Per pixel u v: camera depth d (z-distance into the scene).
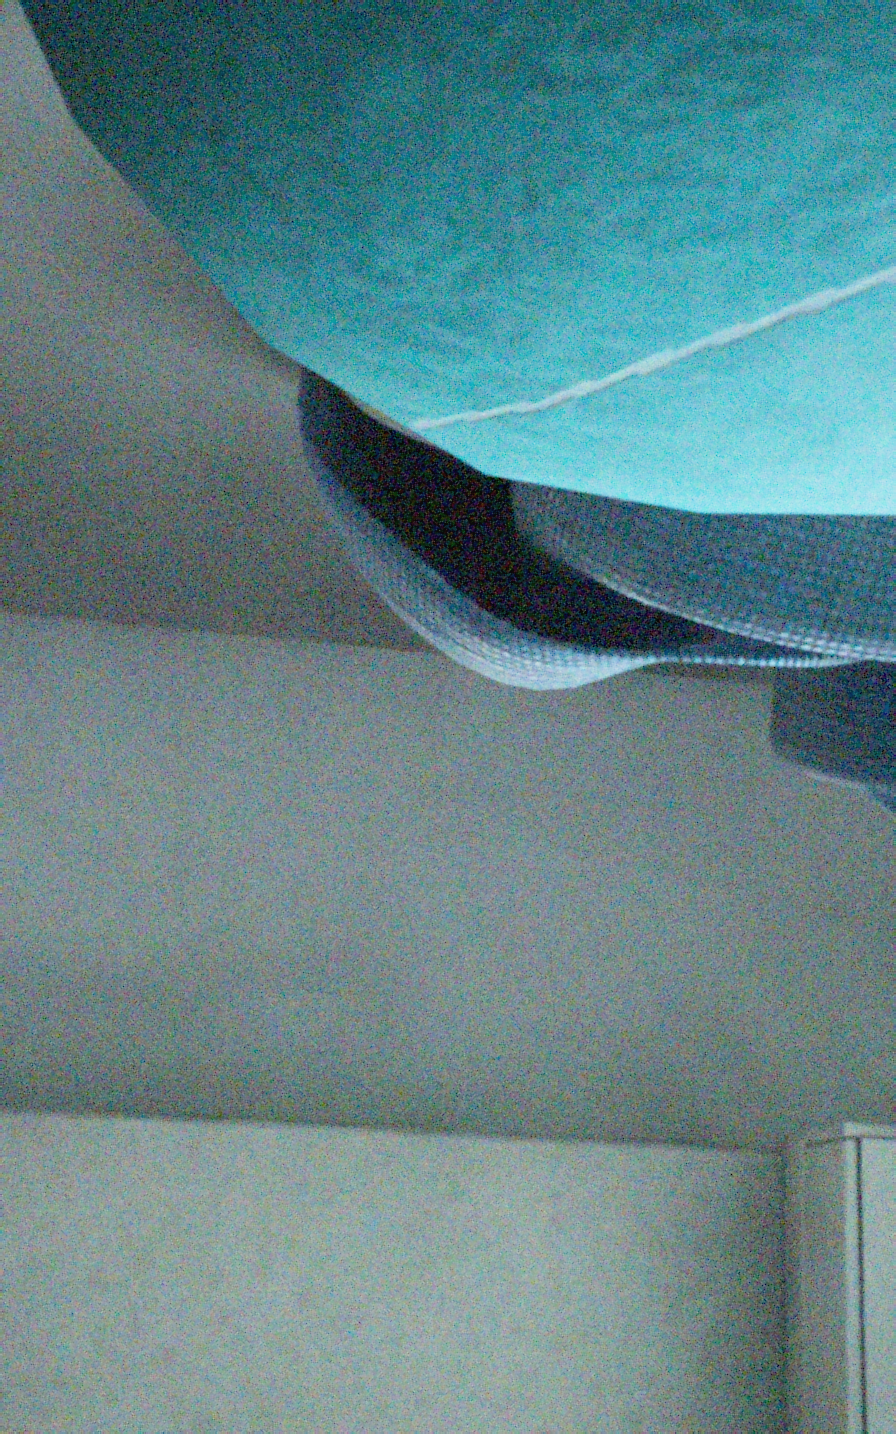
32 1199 0.397
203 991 0.438
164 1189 0.402
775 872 0.467
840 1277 0.388
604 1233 0.415
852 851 0.471
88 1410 0.390
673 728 0.471
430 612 0.282
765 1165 0.424
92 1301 0.395
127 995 0.435
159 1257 0.399
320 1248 0.404
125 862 0.441
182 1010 0.436
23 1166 0.399
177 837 0.445
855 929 0.467
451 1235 0.409
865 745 0.313
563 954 0.453
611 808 0.464
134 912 0.439
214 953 0.440
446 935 0.450
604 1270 0.413
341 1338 0.401
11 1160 0.398
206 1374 0.395
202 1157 0.405
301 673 0.459
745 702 0.476
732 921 0.462
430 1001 0.446
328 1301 0.402
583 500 0.269
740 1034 0.456
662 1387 0.409
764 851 0.467
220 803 0.448
